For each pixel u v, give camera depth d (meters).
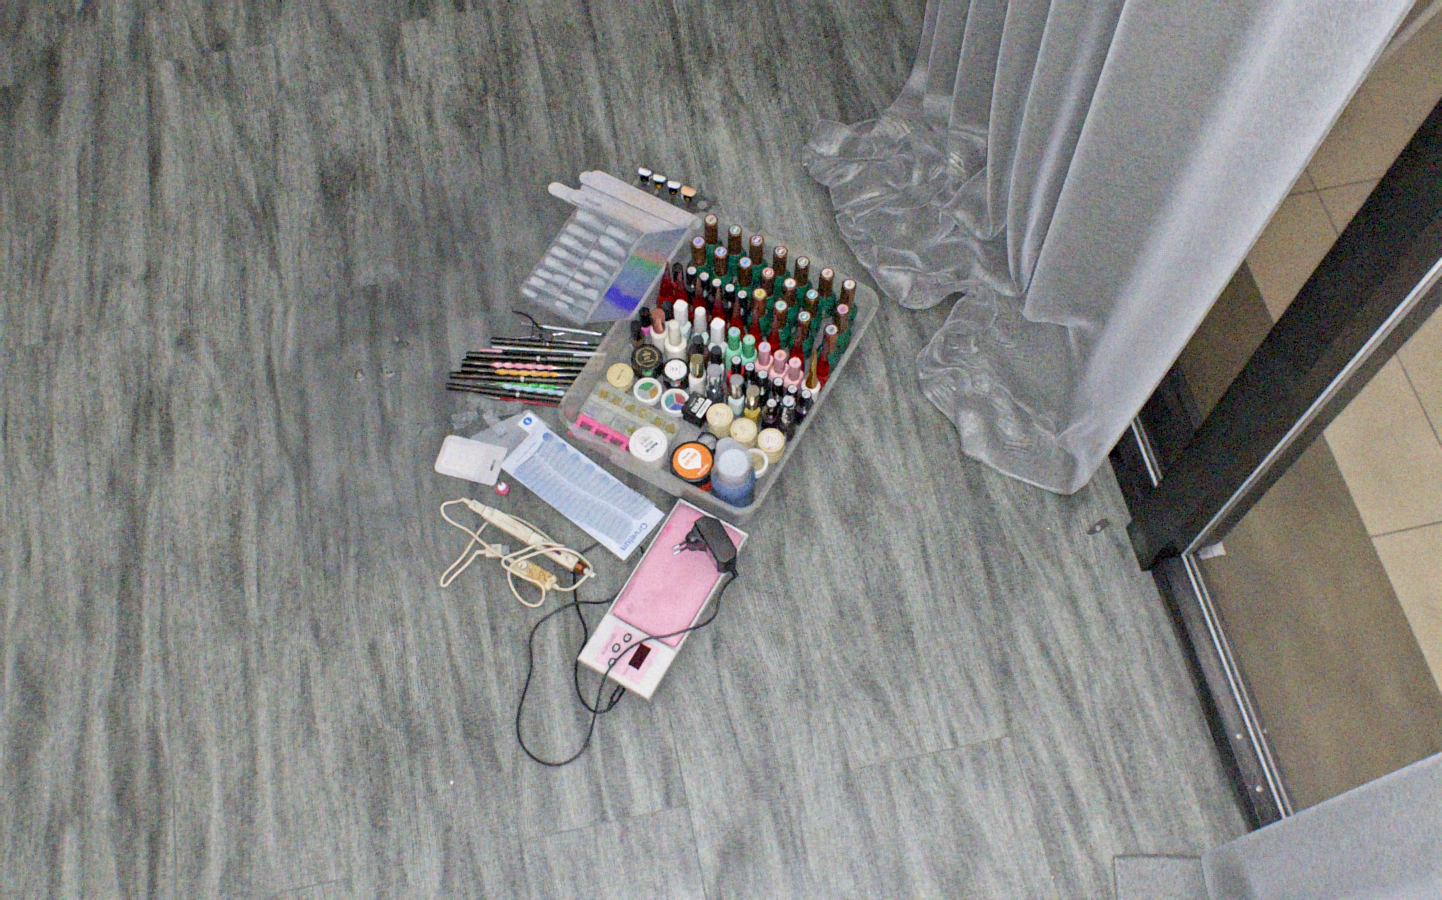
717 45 2.016
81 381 1.780
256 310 1.825
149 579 1.661
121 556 1.674
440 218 1.887
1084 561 1.660
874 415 1.749
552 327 1.802
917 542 1.673
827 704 1.587
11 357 1.797
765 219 1.881
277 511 1.698
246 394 1.770
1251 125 1.160
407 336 1.803
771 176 1.913
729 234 1.762
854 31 2.025
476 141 1.943
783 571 1.658
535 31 2.030
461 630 1.629
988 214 1.820
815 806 1.536
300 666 1.612
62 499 1.708
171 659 1.617
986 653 1.611
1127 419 1.471
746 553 1.669
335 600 1.647
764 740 1.569
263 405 1.763
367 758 1.564
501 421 1.750
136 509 1.701
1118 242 1.535
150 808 1.542
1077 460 1.691
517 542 1.678
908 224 1.852
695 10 2.045
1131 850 1.512
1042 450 1.723
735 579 1.654
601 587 1.651
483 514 1.674
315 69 2.003
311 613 1.640
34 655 1.620
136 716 1.587
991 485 1.705
